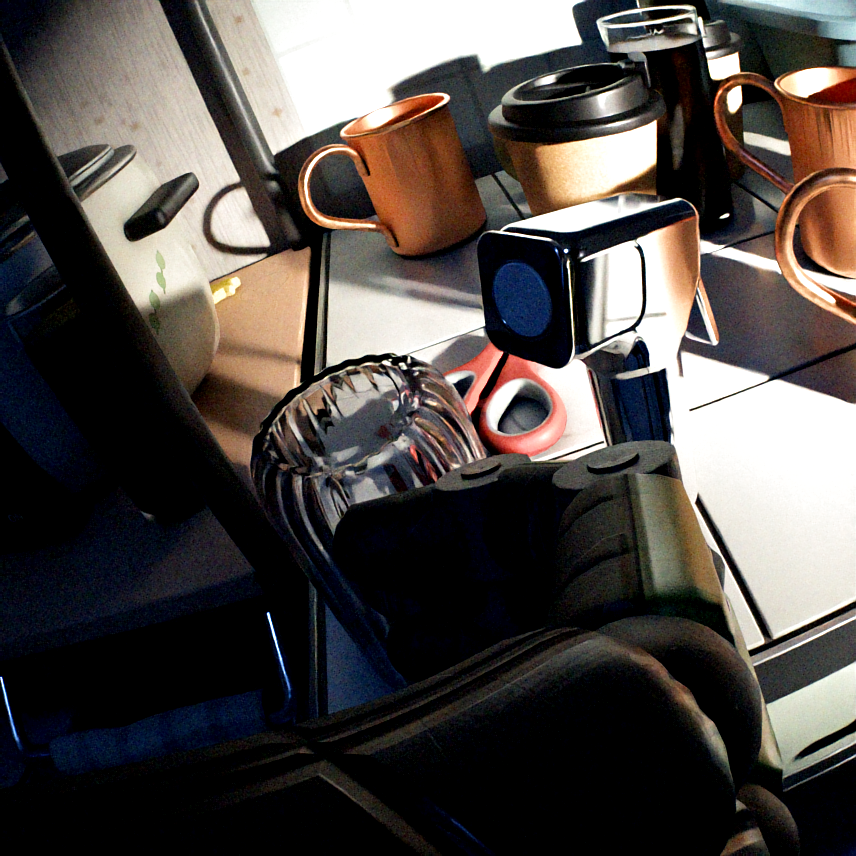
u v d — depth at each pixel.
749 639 0.205
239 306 0.554
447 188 0.470
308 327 0.504
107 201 0.355
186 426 0.260
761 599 0.214
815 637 0.195
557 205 0.347
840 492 0.233
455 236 0.489
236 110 0.525
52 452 0.357
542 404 0.325
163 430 0.258
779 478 0.249
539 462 0.084
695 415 0.292
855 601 0.199
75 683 0.522
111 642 0.331
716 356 0.316
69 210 0.207
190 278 0.429
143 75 0.525
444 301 0.442
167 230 0.410
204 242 0.627
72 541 0.378
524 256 0.156
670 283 0.176
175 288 0.407
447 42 0.546
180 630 0.329
